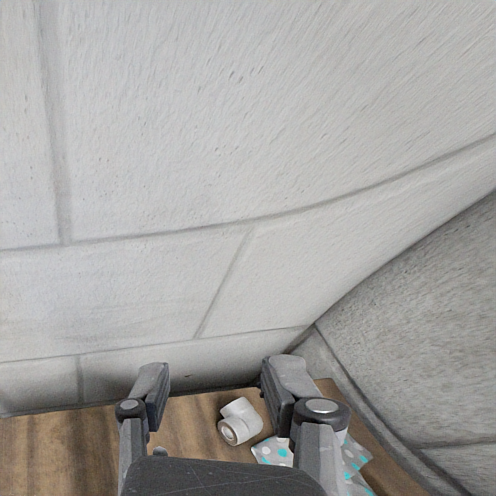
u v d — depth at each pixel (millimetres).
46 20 205
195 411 443
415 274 398
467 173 342
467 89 289
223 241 335
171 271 363
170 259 347
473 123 309
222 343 525
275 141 266
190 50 220
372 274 430
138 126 237
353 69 253
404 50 258
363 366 443
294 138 269
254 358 589
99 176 261
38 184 261
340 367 476
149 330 462
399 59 260
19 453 423
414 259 400
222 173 274
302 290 427
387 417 428
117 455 417
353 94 263
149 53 216
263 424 432
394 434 428
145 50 215
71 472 409
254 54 230
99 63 214
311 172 293
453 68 276
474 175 346
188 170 267
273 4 221
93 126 233
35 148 239
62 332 440
